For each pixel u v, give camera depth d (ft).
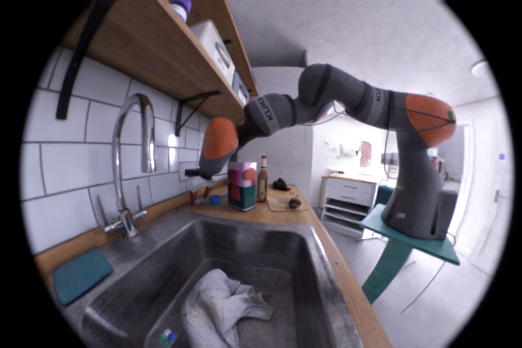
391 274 0.665
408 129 0.570
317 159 8.322
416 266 1.531
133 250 0.431
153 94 0.765
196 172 1.357
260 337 0.367
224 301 0.476
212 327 0.339
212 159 1.196
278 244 1.070
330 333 0.182
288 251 1.055
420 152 0.619
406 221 0.606
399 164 0.841
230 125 1.115
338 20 1.111
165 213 1.076
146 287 0.343
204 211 1.346
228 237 1.118
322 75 0.739
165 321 0.290
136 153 0.735
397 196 0.797
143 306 0.242
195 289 0.554
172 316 0.356
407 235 0.553
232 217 1.282
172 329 0.258
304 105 1.113
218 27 0.746
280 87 2.826
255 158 3.192
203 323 0.339
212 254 1.158
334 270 0.538
